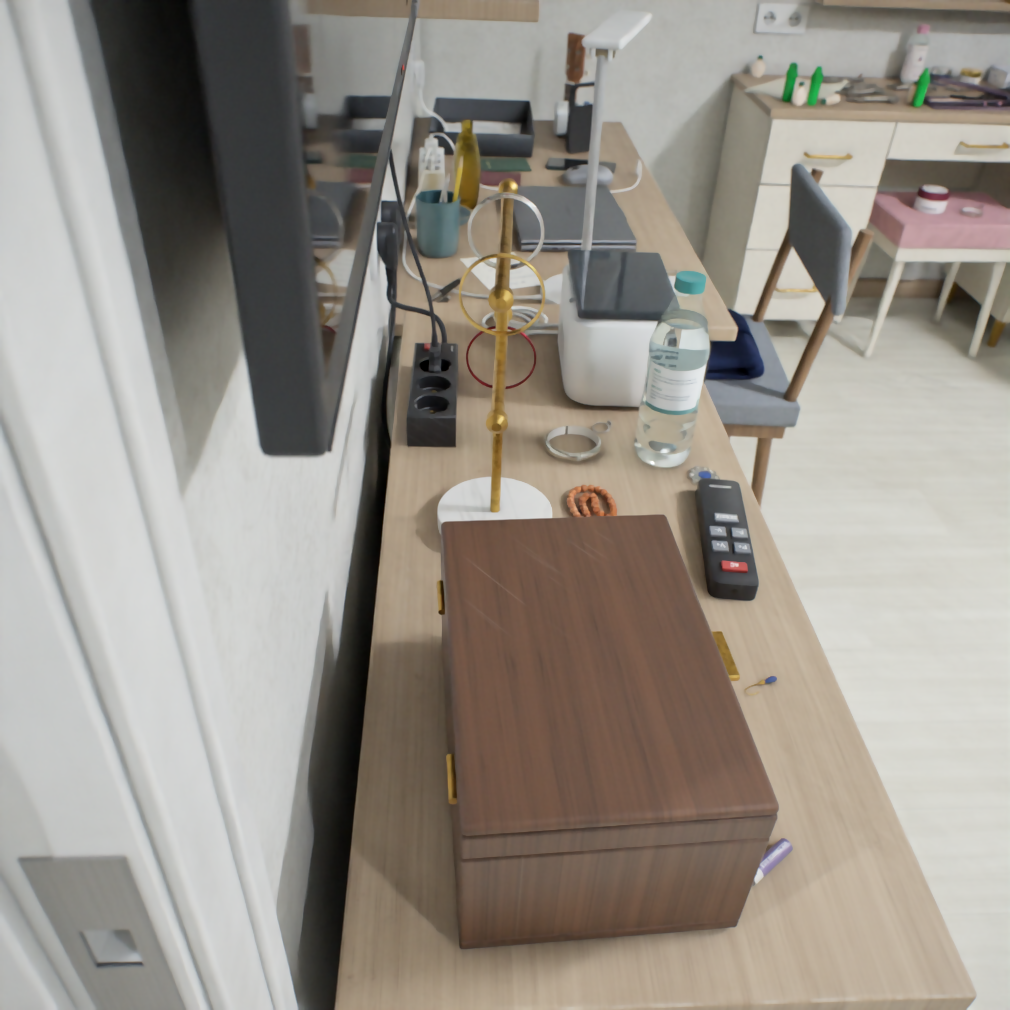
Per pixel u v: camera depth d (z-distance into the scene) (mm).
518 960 560
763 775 515
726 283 2967
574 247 1654
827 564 2117
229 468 411
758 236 2749
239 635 430
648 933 570
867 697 1792
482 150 2110
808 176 1795
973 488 2391
